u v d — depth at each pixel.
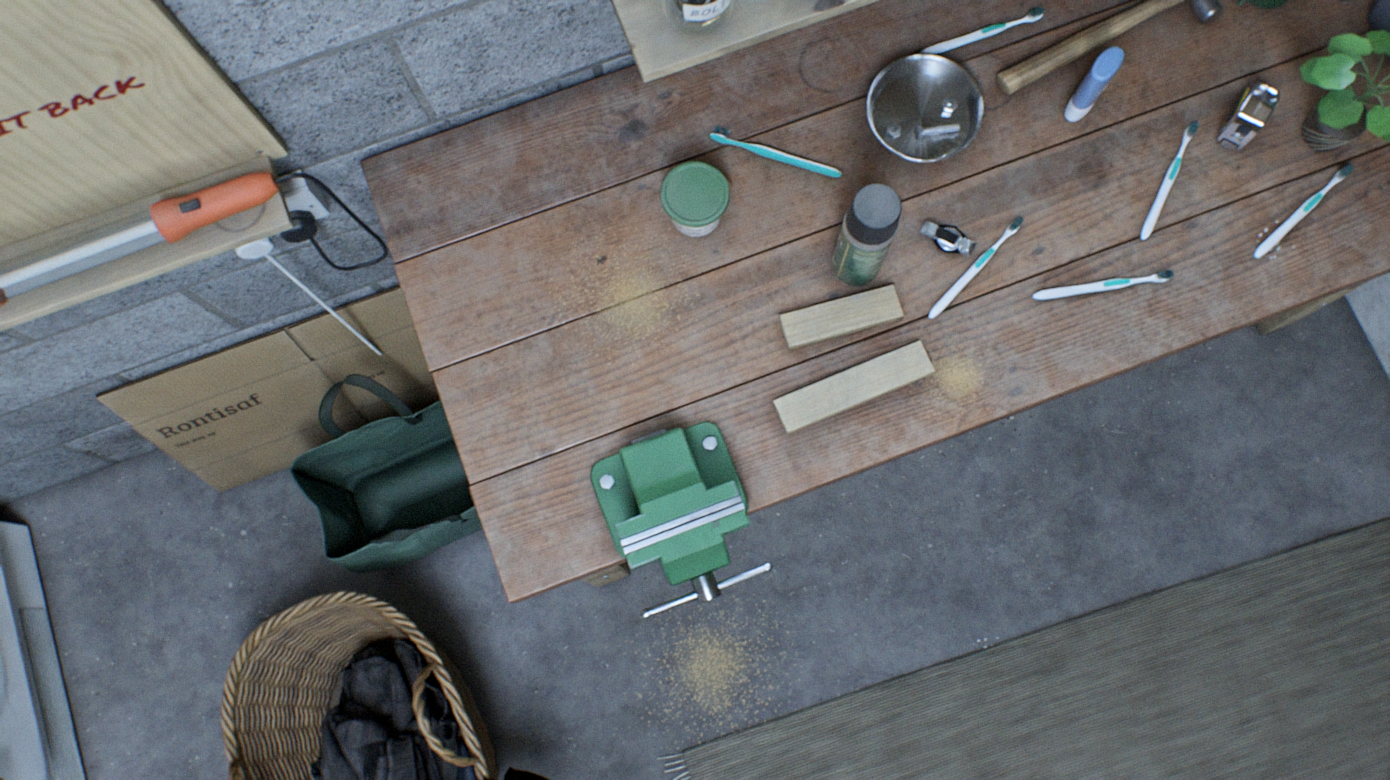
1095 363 1.440
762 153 1.497
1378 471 2.285
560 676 2.223
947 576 2.253
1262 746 2.172
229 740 1.867
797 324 1.439
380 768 1.901
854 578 2.255
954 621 2.235
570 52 1.460
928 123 1.499
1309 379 2.327
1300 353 2.339
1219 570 2.248
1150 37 1.534
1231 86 1.517
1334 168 1.490
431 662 1.887
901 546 2.267
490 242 1.485
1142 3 1.523
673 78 1.531
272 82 1.290
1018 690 2.200
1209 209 1.482
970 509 2.281
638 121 1.518
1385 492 2.276
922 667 2.217
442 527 2.025
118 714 2.220
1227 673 2.201
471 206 1.496
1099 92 1.437
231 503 2.304
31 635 2.161
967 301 1.460
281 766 1.991
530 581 1.392
